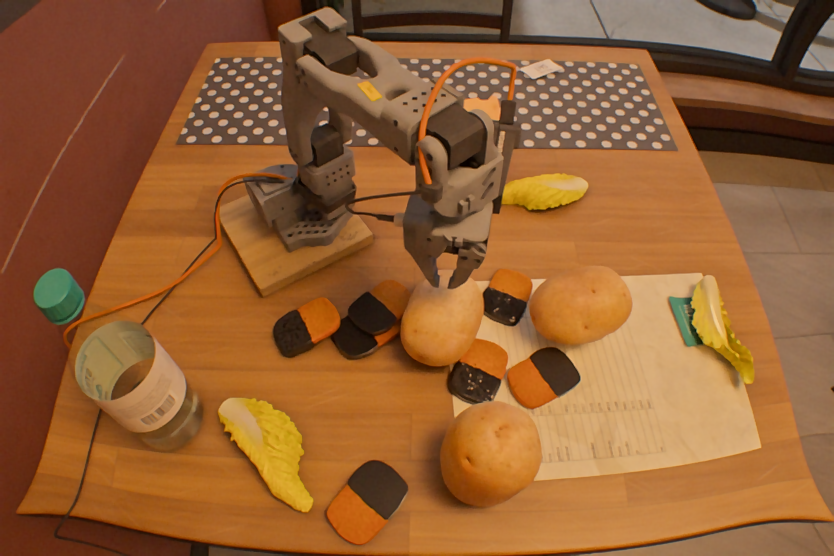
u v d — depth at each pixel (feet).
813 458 3.730
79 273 2.132
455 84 2.600
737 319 1.776
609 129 2.396
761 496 1.379
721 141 5.880
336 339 1.676
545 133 2.373
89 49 2.071
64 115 1.949
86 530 1.974
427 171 1.053
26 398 1.688
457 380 1.595
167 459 1.464
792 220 5.376
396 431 1.532
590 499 1.416
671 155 2.299
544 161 2.264
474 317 1.559
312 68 1.220
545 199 2.042
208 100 2.501
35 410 1.737
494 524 1.377
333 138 1.624
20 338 1.683
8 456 1.582
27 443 1.669
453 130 1.049
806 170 5.918
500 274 1.849
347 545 1.340
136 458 1.458
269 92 2.542
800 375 4.218
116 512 1.346
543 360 1.639
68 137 1.999
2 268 1.588
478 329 1.614
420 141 1.042
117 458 1.452
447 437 1.307
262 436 1.452
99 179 2.278
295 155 1.597
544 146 2.318
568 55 2.786
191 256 1.922
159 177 2.179
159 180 2.167
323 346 1.700
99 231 2.294
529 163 2.255
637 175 2.216
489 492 1.215
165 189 2.135
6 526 1.600
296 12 4.777
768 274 4.917
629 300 1.581
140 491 1.397
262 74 2.637
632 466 1.468
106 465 1.434
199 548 3.223
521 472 1.192
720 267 1.917
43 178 1.838
